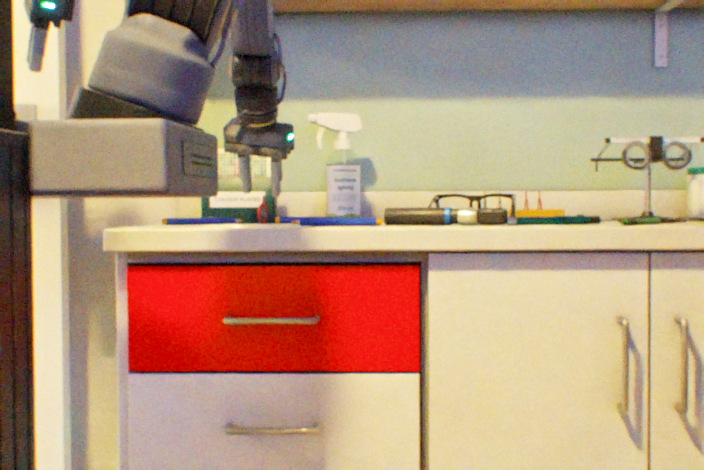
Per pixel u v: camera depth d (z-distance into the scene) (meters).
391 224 1.657
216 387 1.542
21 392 1.079
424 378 1.552
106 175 1.083
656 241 1.496
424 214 1.634
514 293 1.524
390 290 1.530
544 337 1.525
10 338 1.051
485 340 1.528
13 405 1.066
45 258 1.894
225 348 1.540
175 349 1.542
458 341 1.529
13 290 1.062
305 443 1.540
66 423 1.918
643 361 1.522
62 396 1.900
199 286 1.538
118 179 1.082
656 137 1.791
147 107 1.206
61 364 1.898
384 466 1.538
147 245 1.518
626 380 1.487
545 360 1.526
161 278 1.539
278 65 1.686
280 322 1.499
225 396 1.542
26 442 1.092
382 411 1.535
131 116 1.194
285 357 1.537
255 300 1.536
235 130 1.662
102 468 2.101
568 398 1.527
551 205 2.040
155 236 1.518
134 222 2.084
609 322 1.522
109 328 2.092
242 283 1.536
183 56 1.213
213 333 1.539
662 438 1.524
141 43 1.200
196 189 1.207
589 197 2.037
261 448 1.542
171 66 1.207
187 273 1.538
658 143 1.791
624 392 1.488
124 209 2.084
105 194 1.087
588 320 1.522
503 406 1.530
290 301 1.535
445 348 1.530
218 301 1.538
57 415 1.901
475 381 1.530
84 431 2.099
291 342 1.536
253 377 1.540
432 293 1.528
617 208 2.036
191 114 1.244
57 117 1.885
